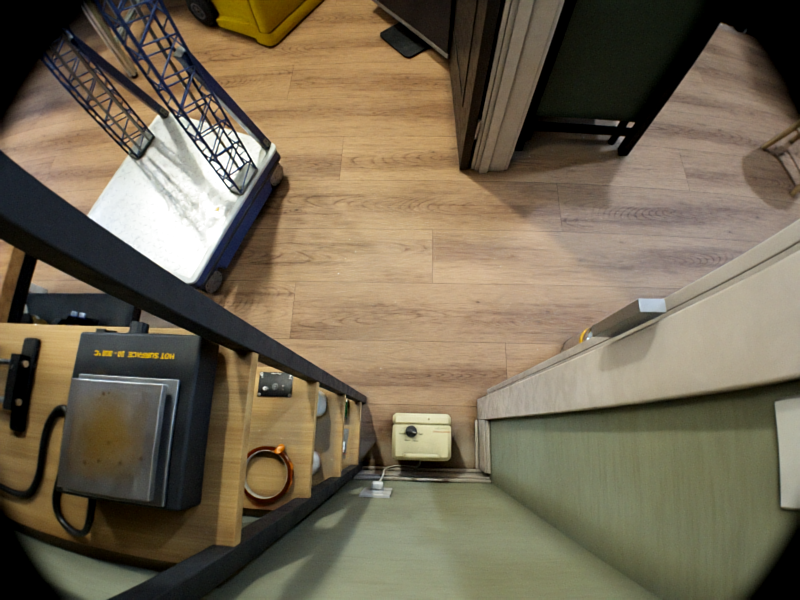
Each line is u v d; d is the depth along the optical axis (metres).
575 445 0.544
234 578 0.363
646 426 0.370
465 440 1.300
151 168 1.426
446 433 1.103
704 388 0.270
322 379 0.697
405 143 1.637
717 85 1.725
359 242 1.513
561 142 1.624
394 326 1.416
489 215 1.532
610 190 1.554
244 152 1.428
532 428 0.752
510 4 0.914
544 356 1.372
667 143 1.619
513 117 1.297
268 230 1.538
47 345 0.407
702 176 1.569
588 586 0.361
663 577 0.316
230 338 0.345
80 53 1.049
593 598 0.331
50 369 0.399
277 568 0.402
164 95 1.770
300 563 0.424
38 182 0.147
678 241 1.485
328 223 1.539
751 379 0.224
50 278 1.511
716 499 0.264
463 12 1.263
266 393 0.664
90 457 0.311
